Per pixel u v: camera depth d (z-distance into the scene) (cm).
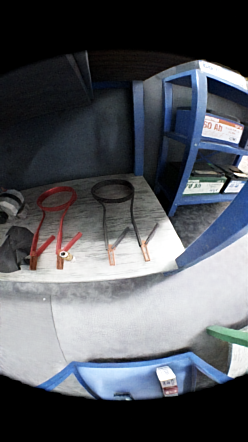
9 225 52.5
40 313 41.1
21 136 41.7
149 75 13.4
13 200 45.8
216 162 72.3
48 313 41.6
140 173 72.1
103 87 23.7
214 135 34.2
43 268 38.8
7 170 57.8
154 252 41.8
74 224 51.0
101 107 36.9
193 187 62.4
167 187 74.2
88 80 7.8
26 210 56.1
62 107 24.6
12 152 48.5
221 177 57.3
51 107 20.2
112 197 60.7
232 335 18.1
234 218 14.9
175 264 38.5
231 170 59.5
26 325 35.1
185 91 25.9
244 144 36.5
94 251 42.9
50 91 7.1
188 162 42.7
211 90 17.6
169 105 33.3
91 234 47.5
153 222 49.9
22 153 51.3
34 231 49.4
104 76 14.6
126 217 52.2
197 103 19.2
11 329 31.0
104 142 56.5
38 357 20.4
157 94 30.1
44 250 43.5
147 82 22.6
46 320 38.9
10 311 39.0
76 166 67.9
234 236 16.2
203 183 60.1
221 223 17.8
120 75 14.3
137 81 20.2
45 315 40.7
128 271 37.9
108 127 48.4
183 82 16.5
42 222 51.8
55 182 75.5
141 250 42.5
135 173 71.8
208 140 36.6
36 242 44.9
